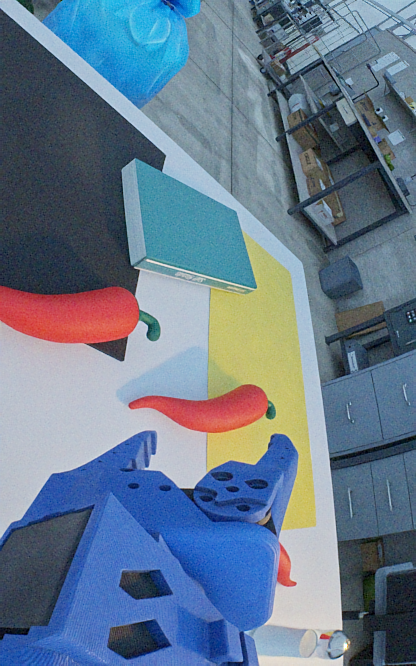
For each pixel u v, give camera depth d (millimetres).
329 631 179
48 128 304
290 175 3741
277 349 479
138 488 78
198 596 52
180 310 361
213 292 419
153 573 50
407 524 1319
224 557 63
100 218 319
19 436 177
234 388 370
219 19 4790
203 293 405
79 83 369
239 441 336
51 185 284
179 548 62
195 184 498
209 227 426
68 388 224
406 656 554
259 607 63
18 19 319
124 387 264
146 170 369
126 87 1015
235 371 386
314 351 571
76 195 305
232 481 86
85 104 364
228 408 300
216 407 294
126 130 410
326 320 2778
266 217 2697
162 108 2134
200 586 62
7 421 175
